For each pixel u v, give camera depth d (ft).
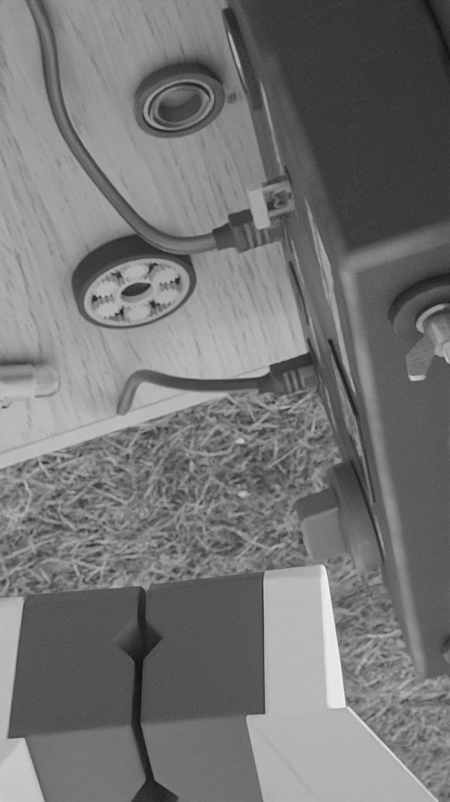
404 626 2.335
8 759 0.460
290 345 2.824
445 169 1.625
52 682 0.478
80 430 2.865
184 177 2.424
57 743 0.468
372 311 1.662
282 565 8.994
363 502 2.286
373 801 0.430
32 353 2.667
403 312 1.652
